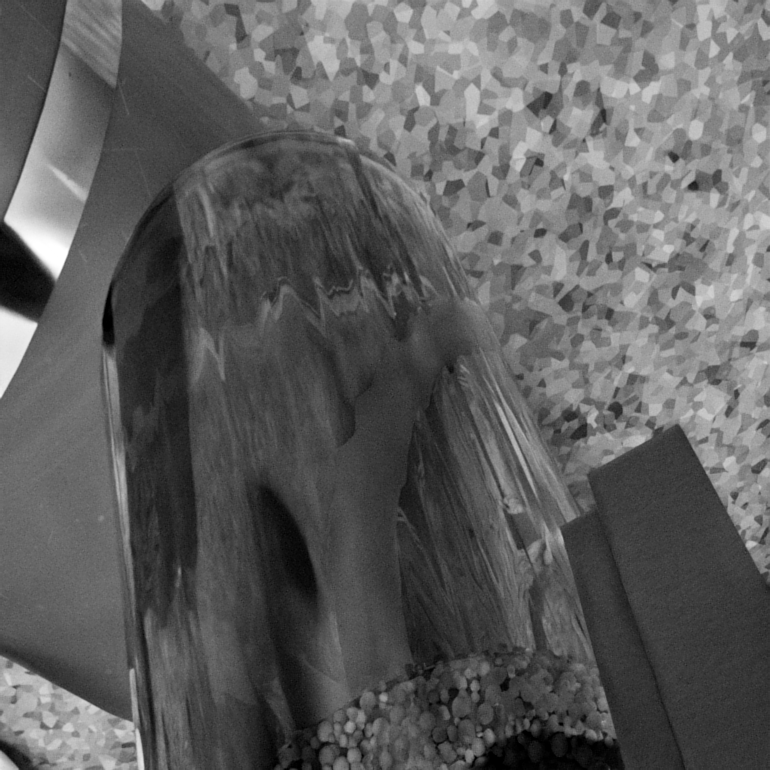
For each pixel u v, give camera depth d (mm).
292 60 228
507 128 246
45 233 161
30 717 307
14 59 159
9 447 167
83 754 319
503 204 256
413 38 231
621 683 51
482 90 240
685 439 62
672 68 248
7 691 300
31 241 160
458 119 243
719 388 300
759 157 265
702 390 299
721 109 256
